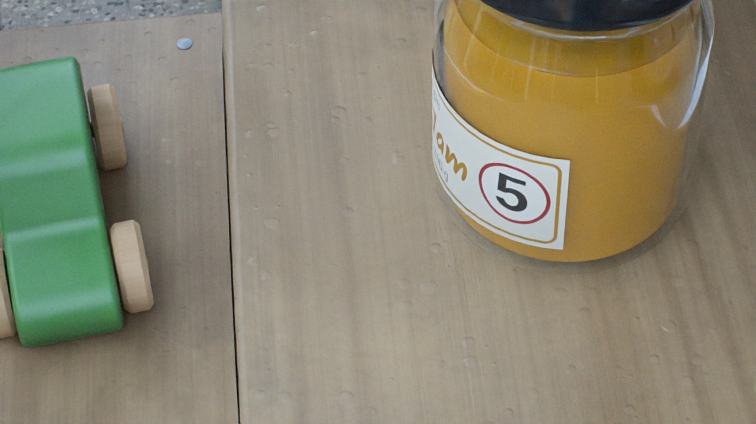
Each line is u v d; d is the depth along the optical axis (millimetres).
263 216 511
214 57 766
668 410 472
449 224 511
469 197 487
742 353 485
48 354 664
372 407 471
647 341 487
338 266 500
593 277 500
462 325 489
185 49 769
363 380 476
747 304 496
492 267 502
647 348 485
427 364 480
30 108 659
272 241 505
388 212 513
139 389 656
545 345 485
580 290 497
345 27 561
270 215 512
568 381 478
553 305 494
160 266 693
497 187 475
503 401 473
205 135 737
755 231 513
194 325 675
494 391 475
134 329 673
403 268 501
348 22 563
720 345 486
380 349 483
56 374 659
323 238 507
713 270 503
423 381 476
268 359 479
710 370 481
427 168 524
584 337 487
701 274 502
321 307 491
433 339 485
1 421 644
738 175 526
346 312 490
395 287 496
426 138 532
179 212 711
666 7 431
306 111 538
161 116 744
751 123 540
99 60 764
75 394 653
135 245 657
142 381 658
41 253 650
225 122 544
